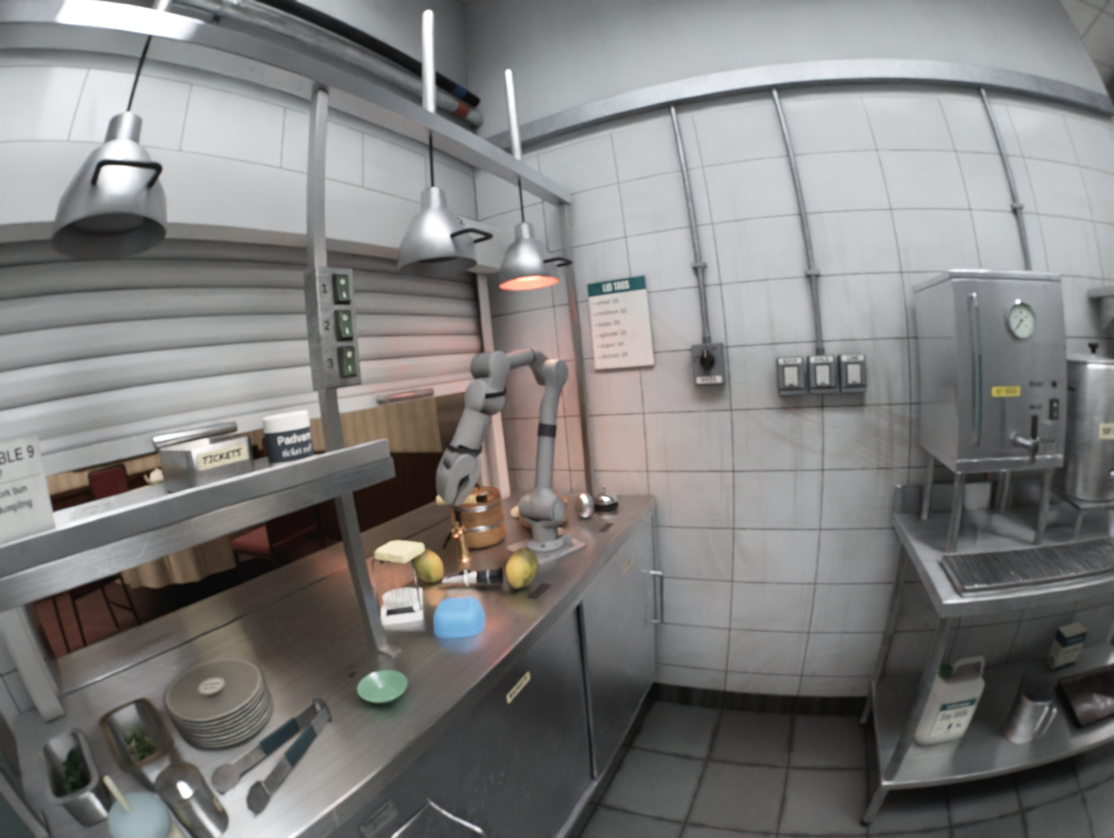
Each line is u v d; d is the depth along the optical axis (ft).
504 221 5.545
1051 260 2.569
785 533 4.552
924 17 2.547
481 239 3.076
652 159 4.561
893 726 3.154
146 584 6.331
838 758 3.695
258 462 2.298
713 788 3.841
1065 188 2.222
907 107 3.077
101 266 1.833
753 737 4.478
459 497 3.343
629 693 4.452
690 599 5.183
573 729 3.342
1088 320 2.398
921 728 2.779
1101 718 1.358
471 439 3.299
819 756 3.835
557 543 3.841
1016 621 3.158
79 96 1.384
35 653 1.282
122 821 0.643
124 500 1.501
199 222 2.126
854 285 3.834
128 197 1.085
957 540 2.941
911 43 2.778
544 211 5.272
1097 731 1.303
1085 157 1.891
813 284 3.965
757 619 4.815
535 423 5.797
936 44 2.609
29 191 1.059
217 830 0.963
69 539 0.807
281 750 1.553
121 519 0.980
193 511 1.218
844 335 3.973
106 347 1.894
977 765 2.118
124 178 1.053
